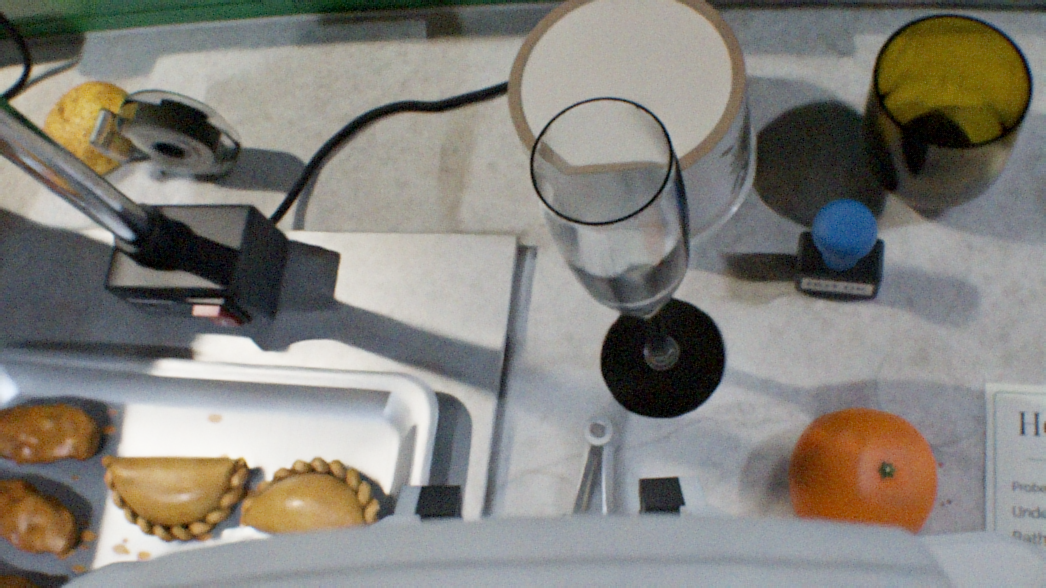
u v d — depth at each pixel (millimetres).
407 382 529
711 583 65
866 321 513
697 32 499
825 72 565
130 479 538
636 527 72
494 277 559
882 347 507
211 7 667
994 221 514
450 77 625
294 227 615
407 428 529
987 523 465
